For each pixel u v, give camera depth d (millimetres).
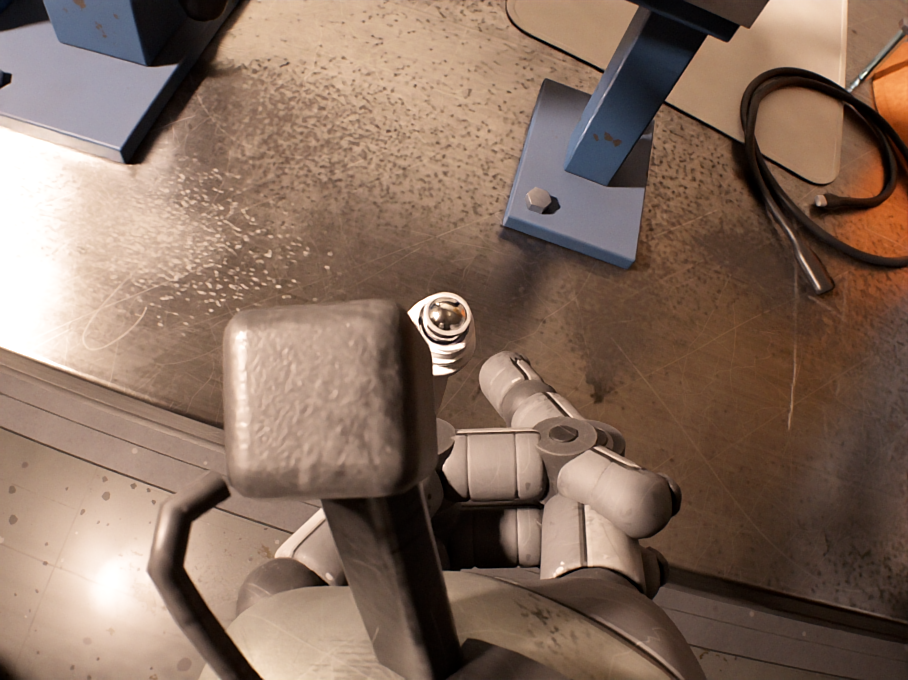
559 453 143
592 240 358
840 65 505
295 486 54
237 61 377
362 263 338
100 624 999
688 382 349
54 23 327
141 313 304
